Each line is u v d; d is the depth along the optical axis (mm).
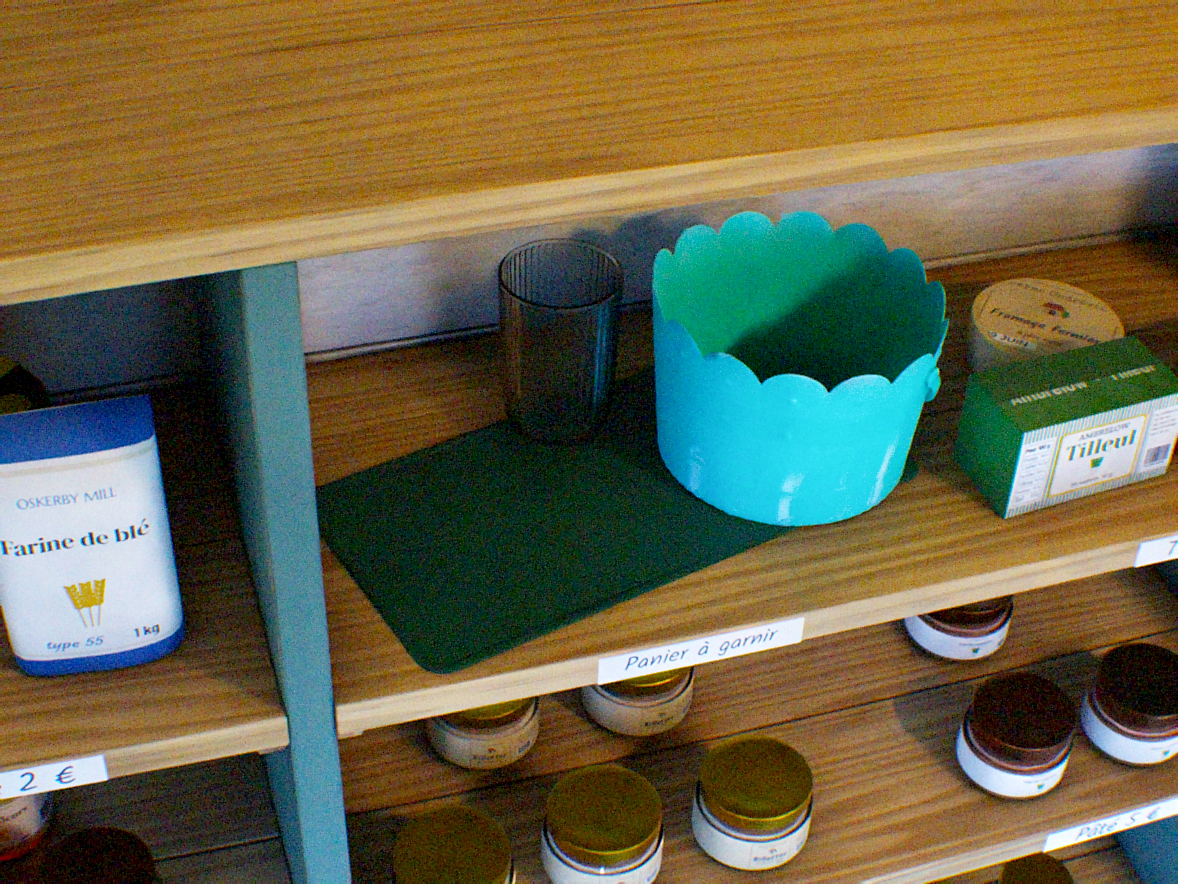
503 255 1266
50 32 956
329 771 1049
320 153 857
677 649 1068
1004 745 1322
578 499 1159
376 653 1048
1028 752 1318
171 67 924
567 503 1155
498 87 914
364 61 933
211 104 893
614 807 1265
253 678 1029
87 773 985
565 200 851
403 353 1279
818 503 1131
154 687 1020
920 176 1336
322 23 968
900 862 1308
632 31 970
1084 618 1518
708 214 1298
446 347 1287
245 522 1070
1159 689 1368
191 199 822
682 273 1194
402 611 1074
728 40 965
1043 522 1158
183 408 1223
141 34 955
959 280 1377
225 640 1052
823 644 1486
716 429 1114
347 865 1108
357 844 1307
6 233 796
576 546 1124
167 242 799
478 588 1091
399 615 1071
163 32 957
